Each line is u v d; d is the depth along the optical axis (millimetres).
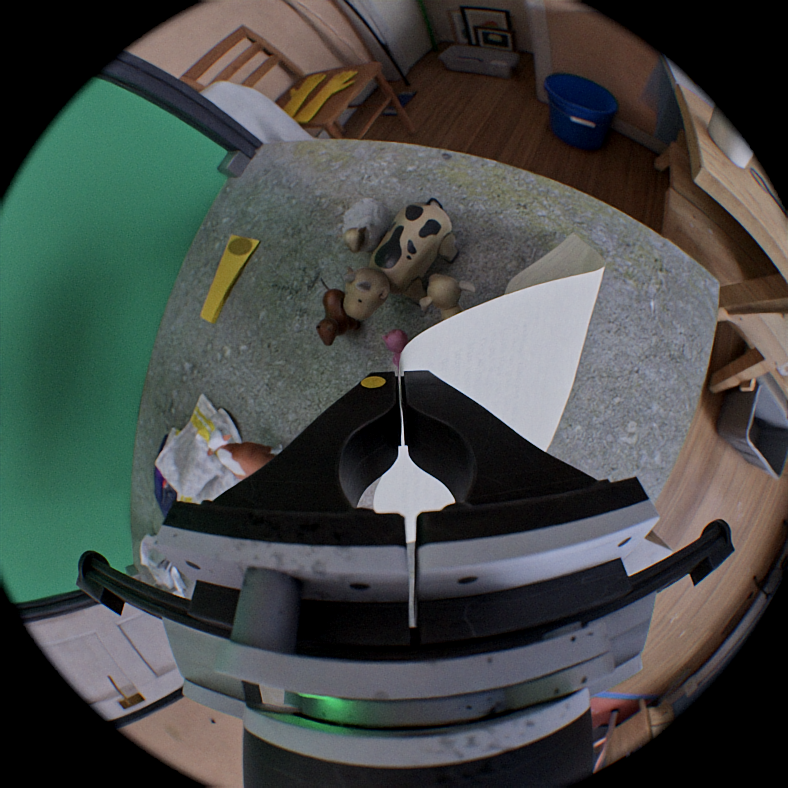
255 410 361
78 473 354
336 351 325
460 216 284
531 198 259
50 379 263
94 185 201
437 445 85
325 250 334
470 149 974
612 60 337
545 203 254
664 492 733
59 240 194
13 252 113
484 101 942
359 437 80
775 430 421
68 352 287
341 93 664
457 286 211
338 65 860
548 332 171
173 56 296
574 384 248
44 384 253
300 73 707
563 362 193
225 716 597
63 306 251
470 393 164
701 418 686
